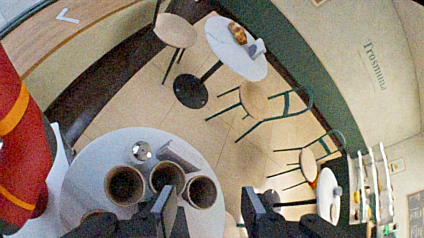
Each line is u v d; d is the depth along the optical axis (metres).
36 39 0.466
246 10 2.771
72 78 0.936
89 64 1.061
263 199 0.102
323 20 2.409
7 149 0.148
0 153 0.139
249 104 1.453
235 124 1.945
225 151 1.718
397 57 2.122
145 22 1.483
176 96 1.586
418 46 1.432
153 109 1.406
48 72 0.627
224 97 1.996
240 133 1.942
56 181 0.430
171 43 1.171
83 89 1.068
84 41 0.800
